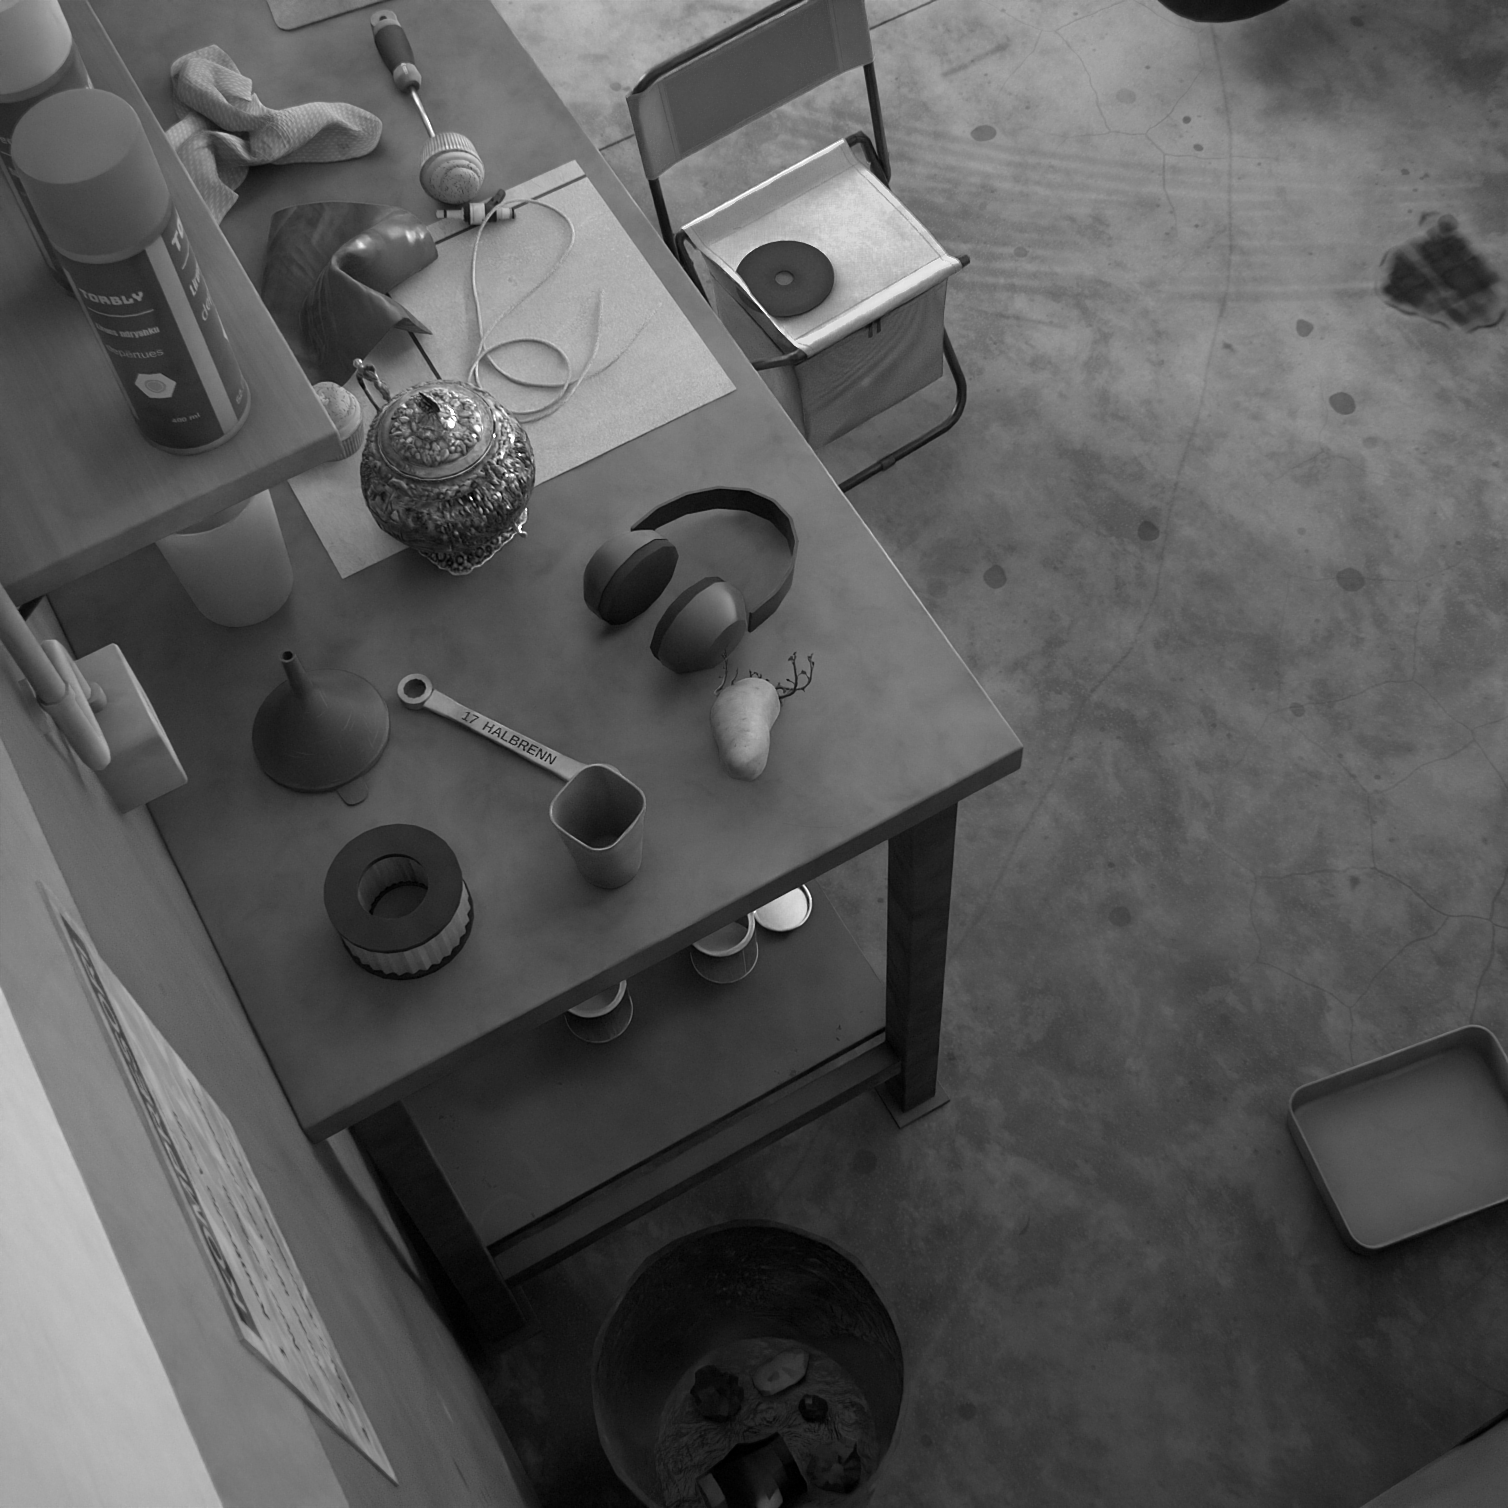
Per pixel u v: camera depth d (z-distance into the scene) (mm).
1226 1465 2382
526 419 1993
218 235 1303
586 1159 2386
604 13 3457
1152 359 3089
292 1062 1715
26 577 1195
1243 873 2712
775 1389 2417
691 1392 2409
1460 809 2740
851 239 2807
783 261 2789
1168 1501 2367
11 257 1302
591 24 3447
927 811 1820
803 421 2886
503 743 1832
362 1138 1837
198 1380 667
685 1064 2432
